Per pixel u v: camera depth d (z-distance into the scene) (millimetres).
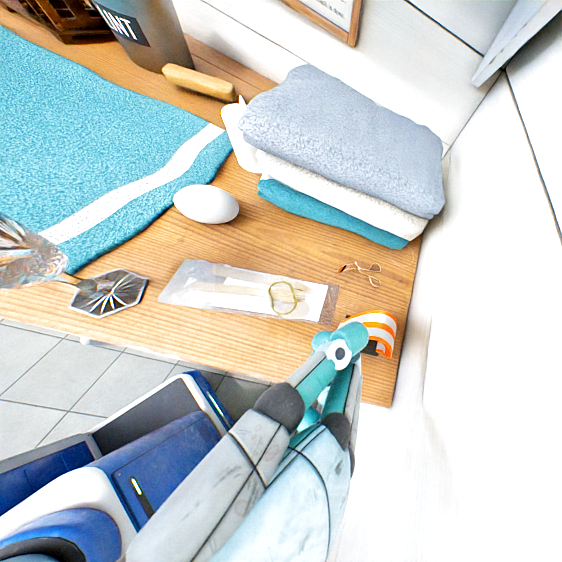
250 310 293
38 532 270
